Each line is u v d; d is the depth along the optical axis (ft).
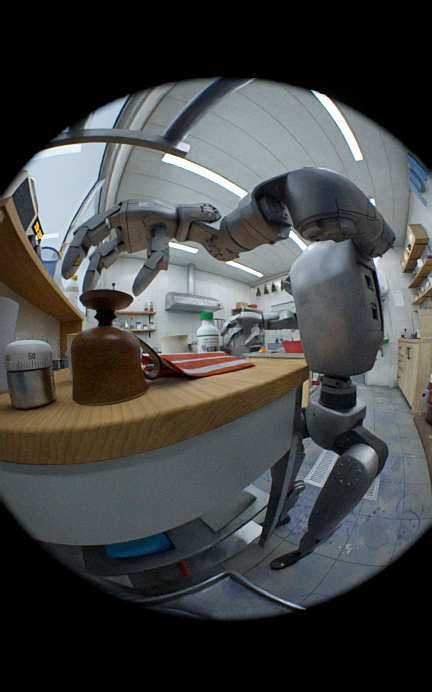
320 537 0.434
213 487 0.440
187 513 0.355
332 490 0.528
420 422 1.681
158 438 0.315
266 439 0.644
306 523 1.168
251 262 9.821
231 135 1.316
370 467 0.413
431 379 1.588
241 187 3.574
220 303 9.753
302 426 1.136
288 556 0.589
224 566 0.588
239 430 0.527
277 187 0.296
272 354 4.759
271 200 0.342
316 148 1.196
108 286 6.656
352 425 0.690
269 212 0.345
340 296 0.666
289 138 1.136
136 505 0.253
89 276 0.437
